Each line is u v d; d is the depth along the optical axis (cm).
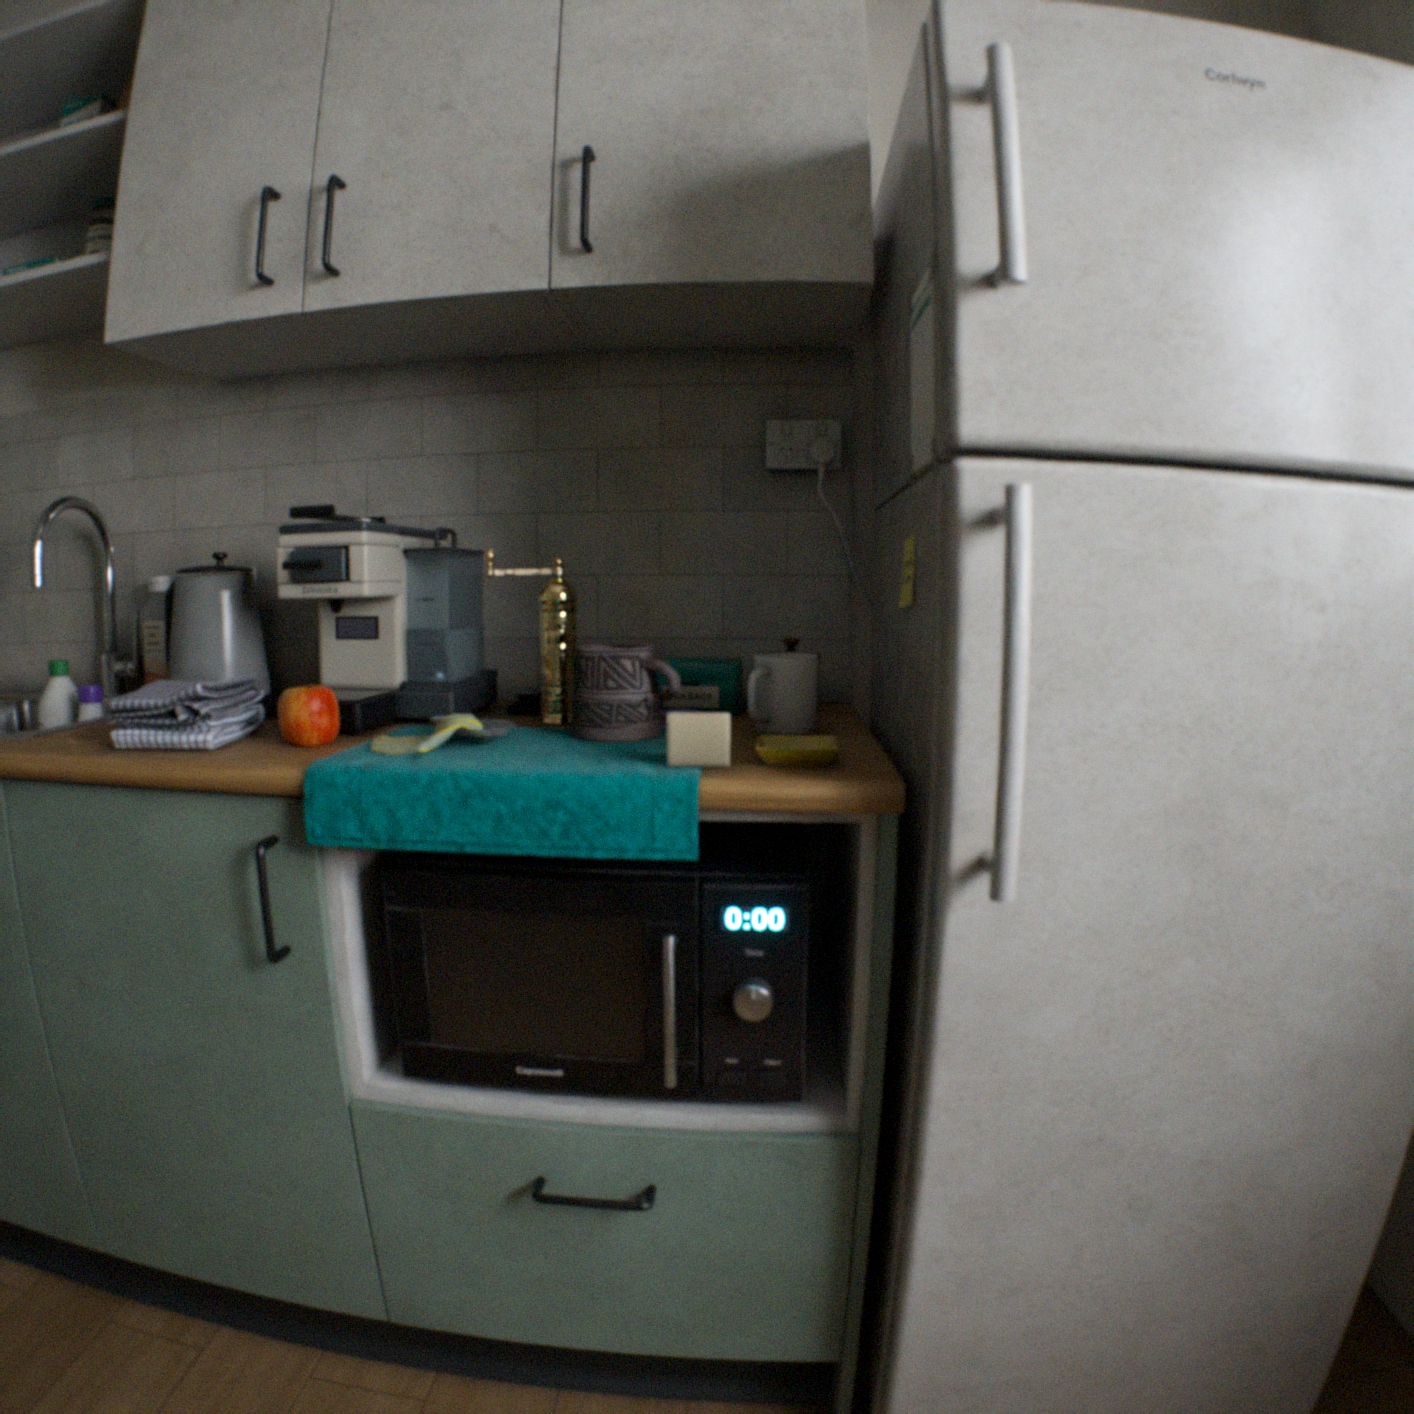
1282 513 73.1
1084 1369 84.7
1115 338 72.4
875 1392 94.8
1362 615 73.5
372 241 108.0
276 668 148.9
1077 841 77.7
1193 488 73.5
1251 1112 79.8
